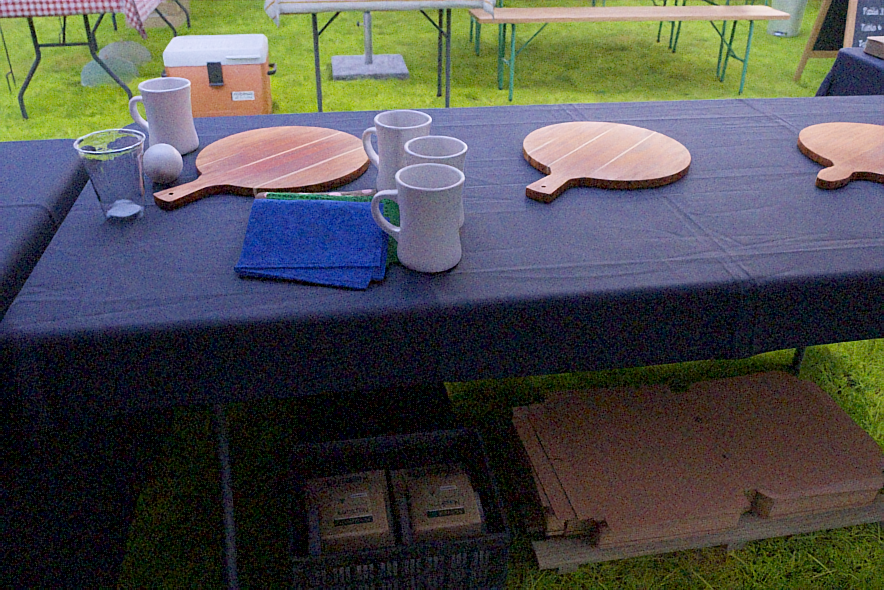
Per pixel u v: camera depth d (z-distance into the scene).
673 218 1.133
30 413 0.850
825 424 1.679
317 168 1.241
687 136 1.458
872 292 1.001
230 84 3.609
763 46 5.323
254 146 1.327
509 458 1.682
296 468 1.526
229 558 1.270
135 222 1.096
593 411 1.711
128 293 0.923
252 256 0.972
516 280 0.964
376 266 0.959
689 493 1.495
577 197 1.195
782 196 1.213
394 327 0.905
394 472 1.570
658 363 0.989
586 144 1.359
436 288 0.945
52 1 3.308
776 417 1.699
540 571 1.460
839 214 1.157
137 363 0.870
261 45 3.612
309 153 1.300
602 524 1.435
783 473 1.545
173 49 3.529
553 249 1.040
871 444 1.622
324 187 1.198
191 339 0.869
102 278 0.954
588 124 1.458
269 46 5.105
